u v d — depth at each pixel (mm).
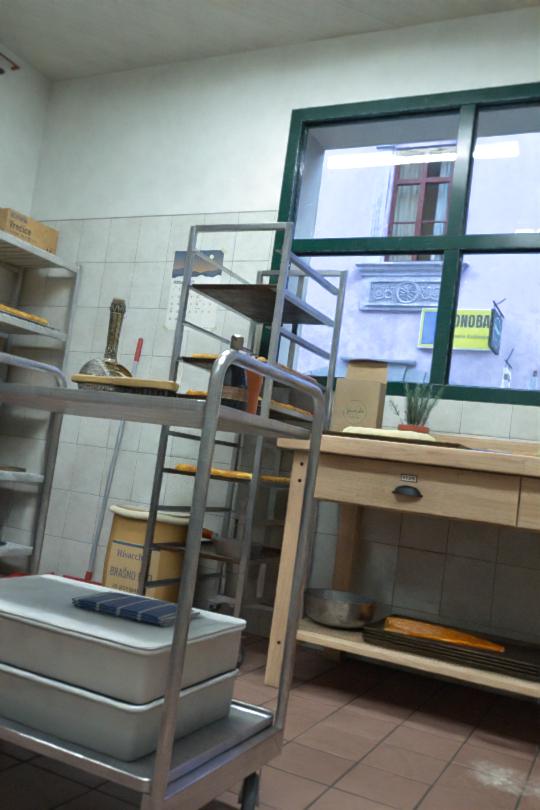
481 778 1998
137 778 1227
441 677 2995
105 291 4034
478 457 2338
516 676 2347
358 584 3197
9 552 3808
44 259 3884
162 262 3891
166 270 3873
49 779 1648
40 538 1999
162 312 3848
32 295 4267
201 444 1257
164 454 2928
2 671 1449
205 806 1617
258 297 2984
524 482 2318
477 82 3267
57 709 1383
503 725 2502
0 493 4169
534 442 2961
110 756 1323
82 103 4299
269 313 3256
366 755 2057
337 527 3273
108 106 4207
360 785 1845
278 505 3412
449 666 2383
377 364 3114
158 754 1212
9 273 4262
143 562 2886
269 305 3100
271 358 2760
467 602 2990
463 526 3037
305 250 3534
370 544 3198
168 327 3816
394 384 3247
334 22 3498
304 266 2995
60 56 4133
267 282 3597
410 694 2730
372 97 3483
